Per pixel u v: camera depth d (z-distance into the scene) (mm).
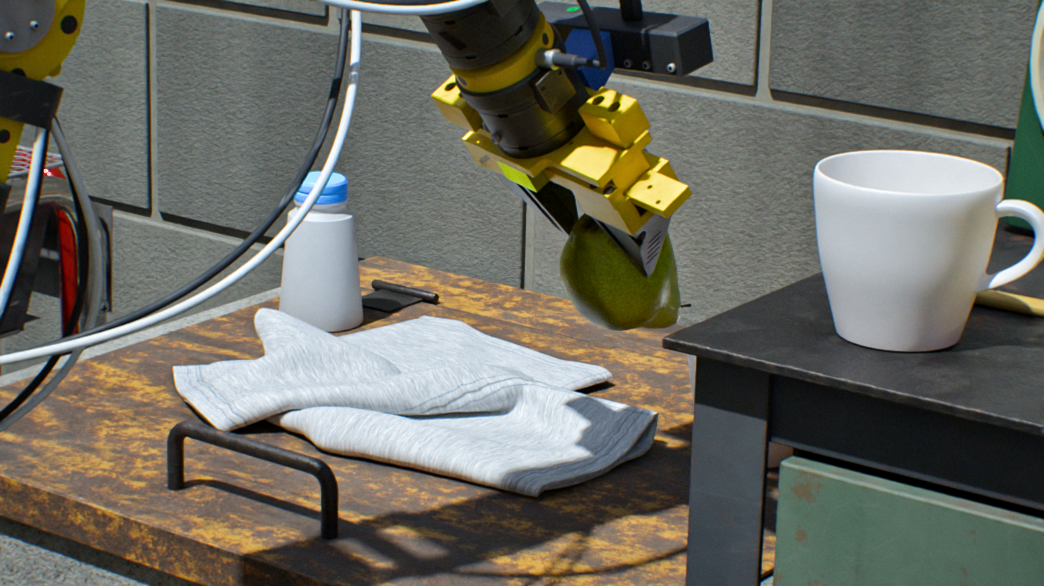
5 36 1144
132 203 2219
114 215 2237
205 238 2175
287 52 2074
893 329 1157
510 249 1979
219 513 1482
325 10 2042
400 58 2004
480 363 1660
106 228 1960
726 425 1187
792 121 1803
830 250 1162
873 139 1767
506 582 1393
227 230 2164
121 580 1501
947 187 1203
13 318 1915
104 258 1933
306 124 2078
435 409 1633
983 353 1166
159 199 2198
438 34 1340
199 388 1648
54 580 1538
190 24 2132
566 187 1390
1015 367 1147
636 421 1597
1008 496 1110
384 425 1567
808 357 1154
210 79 2132
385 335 1807
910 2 1727
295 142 2089
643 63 1401
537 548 1442
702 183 1860
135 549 1474
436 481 1541
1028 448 1099
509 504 1507
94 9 2196
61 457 1565
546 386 1642
